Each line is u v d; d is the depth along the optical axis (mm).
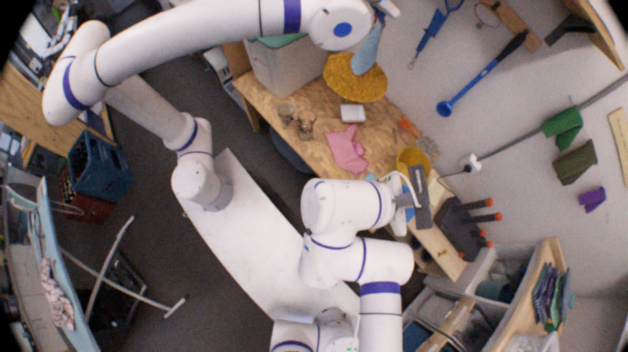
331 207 313
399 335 294
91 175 799
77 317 279
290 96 945
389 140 957
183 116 611
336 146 894
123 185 1155
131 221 1190
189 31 187
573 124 271
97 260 1038
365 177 890
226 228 900
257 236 912
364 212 346
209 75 1544
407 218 451
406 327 1128
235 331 1144
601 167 224
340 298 893
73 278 897
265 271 882
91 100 175
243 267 872
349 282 1322
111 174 977
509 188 715
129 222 1166
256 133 1472
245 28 219
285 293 870
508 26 304
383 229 1431
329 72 697
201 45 220
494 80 496
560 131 329
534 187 579
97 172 841
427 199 341
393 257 389
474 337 886
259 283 865
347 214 329
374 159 924
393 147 951
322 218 313
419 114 930
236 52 806
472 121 699
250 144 1448
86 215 895
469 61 529
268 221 933
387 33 710
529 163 553
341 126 940
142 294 1032
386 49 785
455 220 941
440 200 1057
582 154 274
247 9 195
